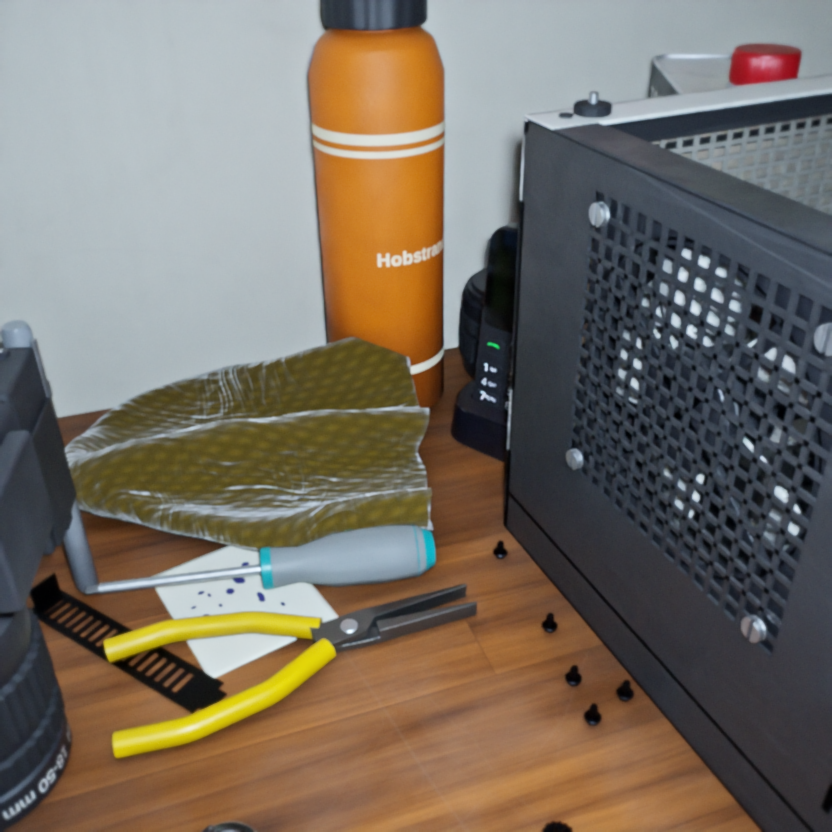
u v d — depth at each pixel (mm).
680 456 304
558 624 396
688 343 307
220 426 467
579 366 351
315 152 473
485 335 494
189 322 564
